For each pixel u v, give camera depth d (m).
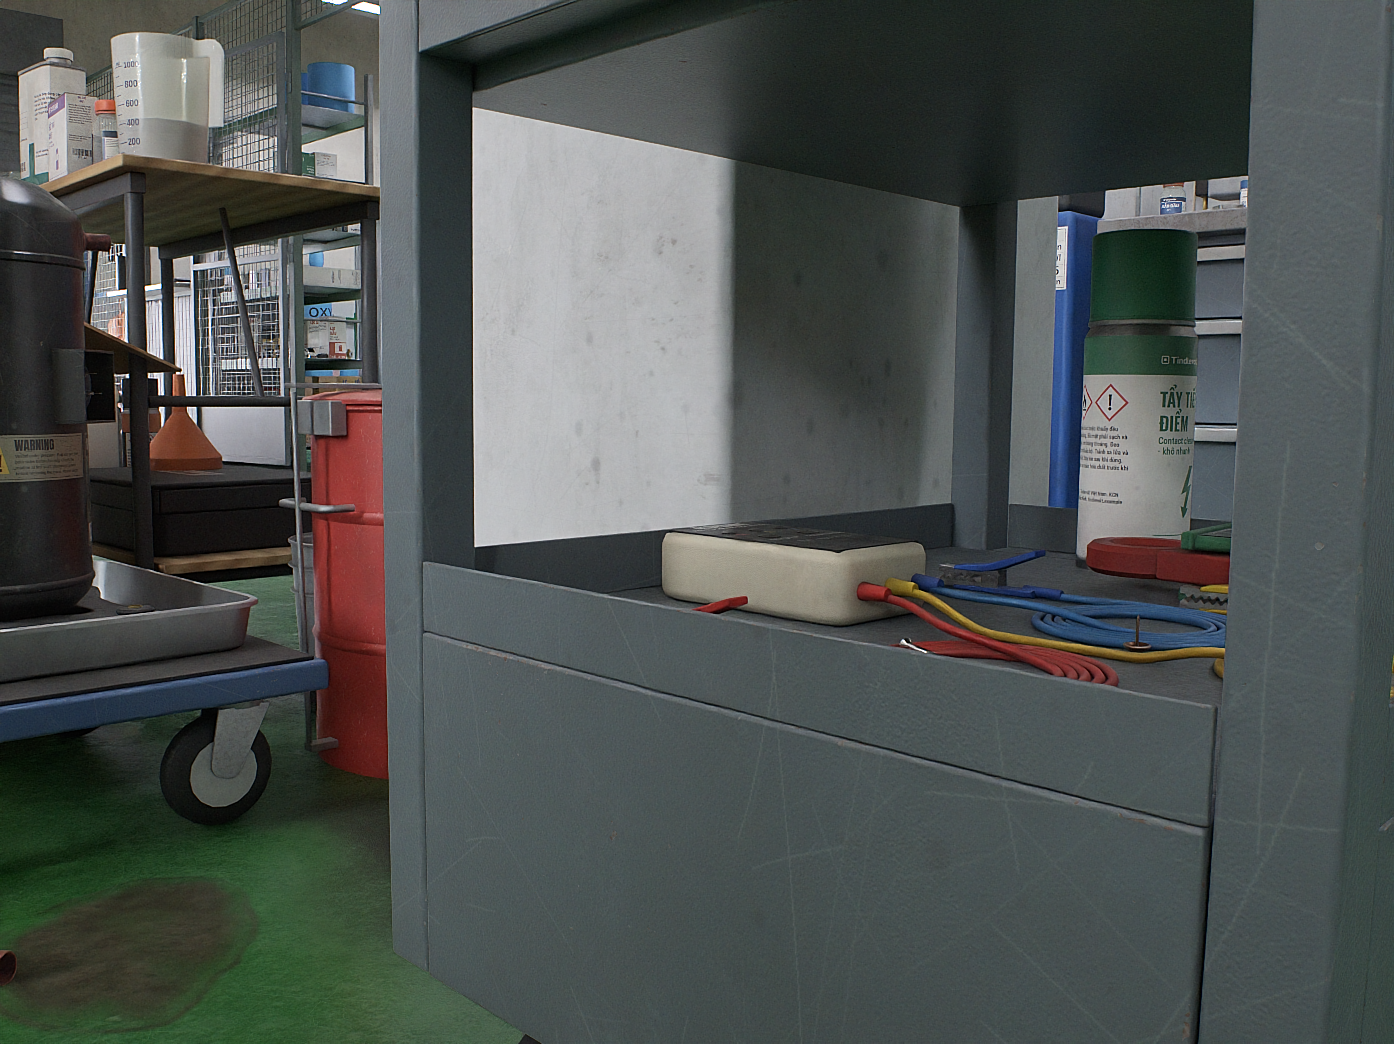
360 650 1.225
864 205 0.828
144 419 1.500
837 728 0.369
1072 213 2.573
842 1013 0.373
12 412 1.043
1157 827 0.298
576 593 0.452
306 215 1.806
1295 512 0.271
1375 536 0.266
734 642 0.397
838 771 0.369
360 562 1.218
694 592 0.601
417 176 0.510
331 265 9.402
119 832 1.063
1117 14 0.409
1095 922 0.311
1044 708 0.319
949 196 0.789
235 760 1.081
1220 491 2.359
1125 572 0.645
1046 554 0.815
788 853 0.385
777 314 0.776
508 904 0.495
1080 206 2.629
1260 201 0.271
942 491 0.919
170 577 1.247
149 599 1.278
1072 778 0.315
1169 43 0.441
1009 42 0.445
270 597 2.314
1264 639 0.277
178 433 1.854
